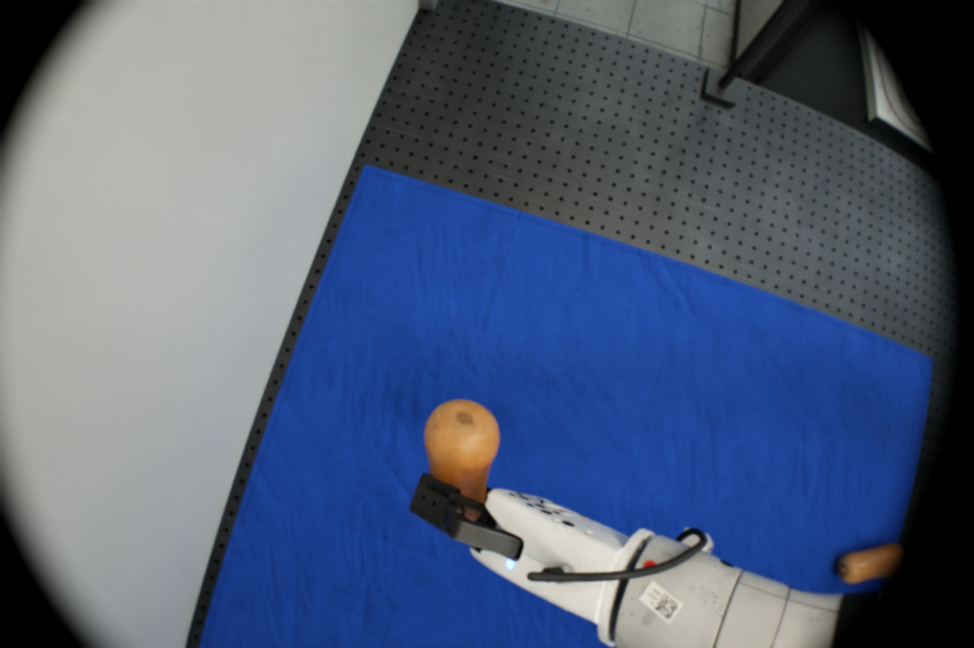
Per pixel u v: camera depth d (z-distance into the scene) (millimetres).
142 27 253
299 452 619
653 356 642
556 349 643
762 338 646
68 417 294
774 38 1228
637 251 666
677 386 635
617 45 725
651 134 698
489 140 694
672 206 679
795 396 633
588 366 639
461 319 649
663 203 680
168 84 296
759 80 1403
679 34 1615
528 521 271
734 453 620
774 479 614
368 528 603
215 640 575
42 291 247
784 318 651
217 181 393
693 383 636
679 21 1626
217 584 588
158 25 265
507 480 614
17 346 237
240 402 570
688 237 671
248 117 404
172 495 464
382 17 611
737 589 209
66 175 240
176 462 457
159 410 406
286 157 497
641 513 607
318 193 609
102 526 356
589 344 644
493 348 643
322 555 597
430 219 673
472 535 264
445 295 654
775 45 1229
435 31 727
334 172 638
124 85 259
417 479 614
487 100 706
